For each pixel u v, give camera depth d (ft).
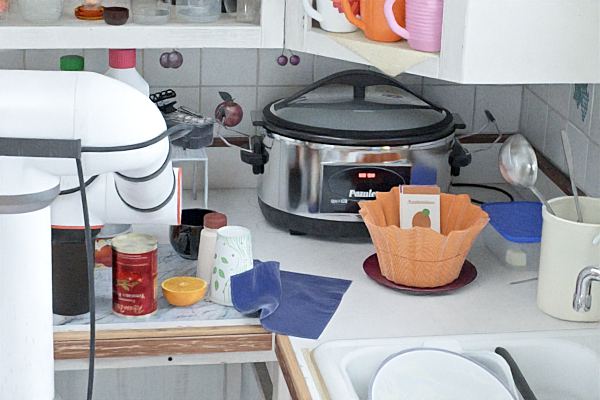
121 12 7.821
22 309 5.309
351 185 8.182
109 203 6.411
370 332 7.207
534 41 7.467
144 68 8.949
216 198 9.054
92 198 6.402
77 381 9.549
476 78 7.469
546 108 9.065
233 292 7.390
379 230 7.639
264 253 8.181
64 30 7.774
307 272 7.936
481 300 7.669
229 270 7.396
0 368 5.361
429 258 7.653
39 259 5.308
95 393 9.604
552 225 7.359
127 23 7.924
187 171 9.153
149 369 9.626
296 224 8.371
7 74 5.153
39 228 5.277
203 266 7.682
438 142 8.333
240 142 9.151
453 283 7.829
